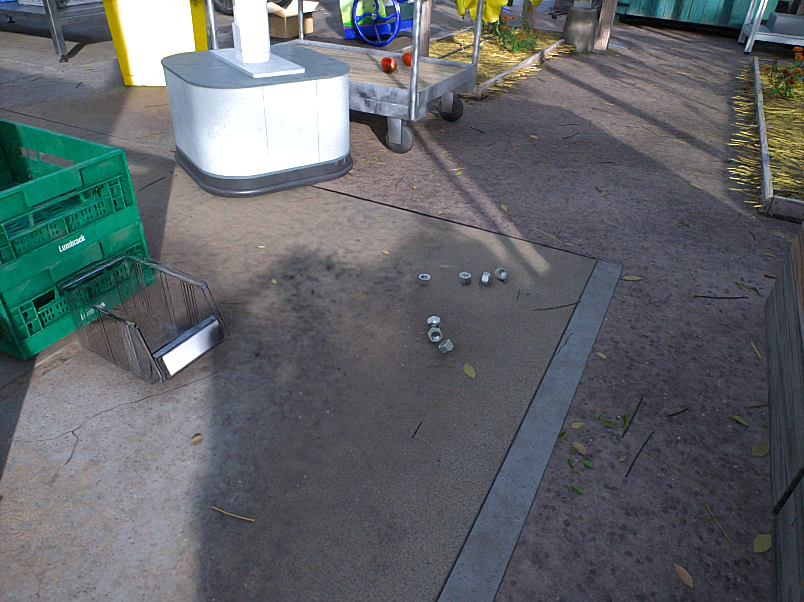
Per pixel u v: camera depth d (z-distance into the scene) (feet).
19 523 2.395
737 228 5.080
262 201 5.135
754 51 13.147
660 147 6.862
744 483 2.725
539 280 4.206
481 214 5.080
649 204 5.421
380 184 5.543
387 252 4.427
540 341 3.601
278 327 3.615
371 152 6.265
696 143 7.068
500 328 3.698
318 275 4.139
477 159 6.223
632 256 4.558
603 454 2.852
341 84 5.176
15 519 2.407
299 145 5.187
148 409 2.984
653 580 2.302
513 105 8.097
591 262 4.460
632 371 3.386
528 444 2.882
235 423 2.932
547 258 4.483
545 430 2.966
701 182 5.972
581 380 3.305
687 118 7.991
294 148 5.173
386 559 2.344
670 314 3.900
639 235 4.871
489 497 2.609
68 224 3.244
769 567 2.360
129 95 7.824
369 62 7.052
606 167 6.197
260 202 5.116
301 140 5.173
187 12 7.732
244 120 4.793
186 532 2.406
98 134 6.477
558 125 7.392
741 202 5.581
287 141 5.100
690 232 4.966
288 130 5.053
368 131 6.866
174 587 2.205
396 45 11.490
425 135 6.829
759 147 6.601
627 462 2.814
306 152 5.262
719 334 3.730
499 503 2.584
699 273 4.380
